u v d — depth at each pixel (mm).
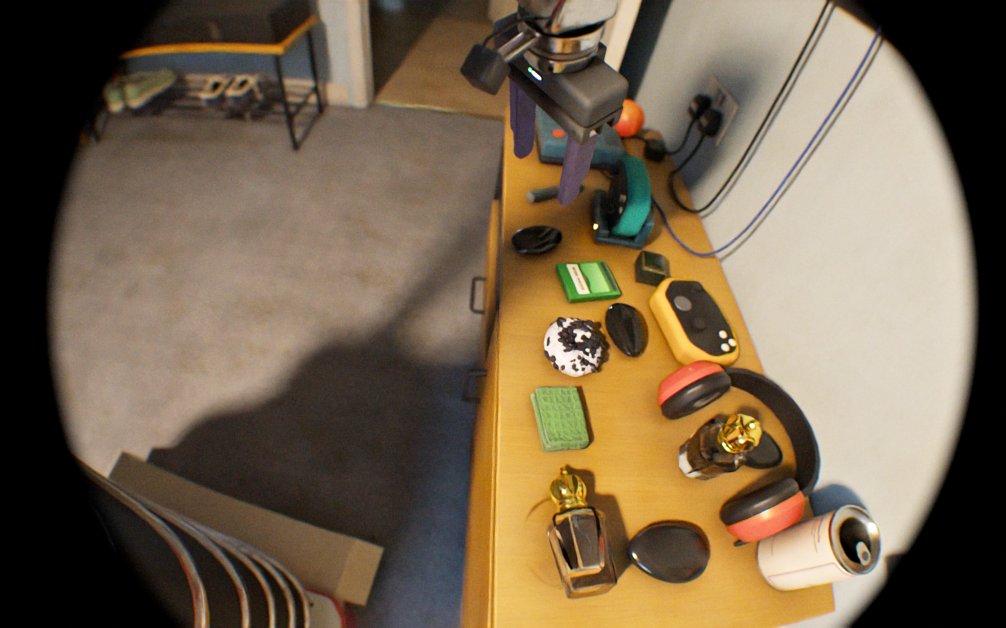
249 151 1565
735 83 729
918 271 374
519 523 395
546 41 284
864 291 444
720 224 758
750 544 412
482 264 1377
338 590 640
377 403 1020
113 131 1542
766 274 622
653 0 1136
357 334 1133
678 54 968
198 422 906
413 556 823
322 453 921
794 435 494
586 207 735
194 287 1133
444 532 863
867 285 440
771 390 512
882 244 422
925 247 366
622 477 441
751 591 380
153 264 1156
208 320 1077
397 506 880
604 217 675
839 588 403
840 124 487
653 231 723
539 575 368
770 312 606
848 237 472
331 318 1150
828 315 495
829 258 501
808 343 525
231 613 332
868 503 397
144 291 1093
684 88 931
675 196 795
